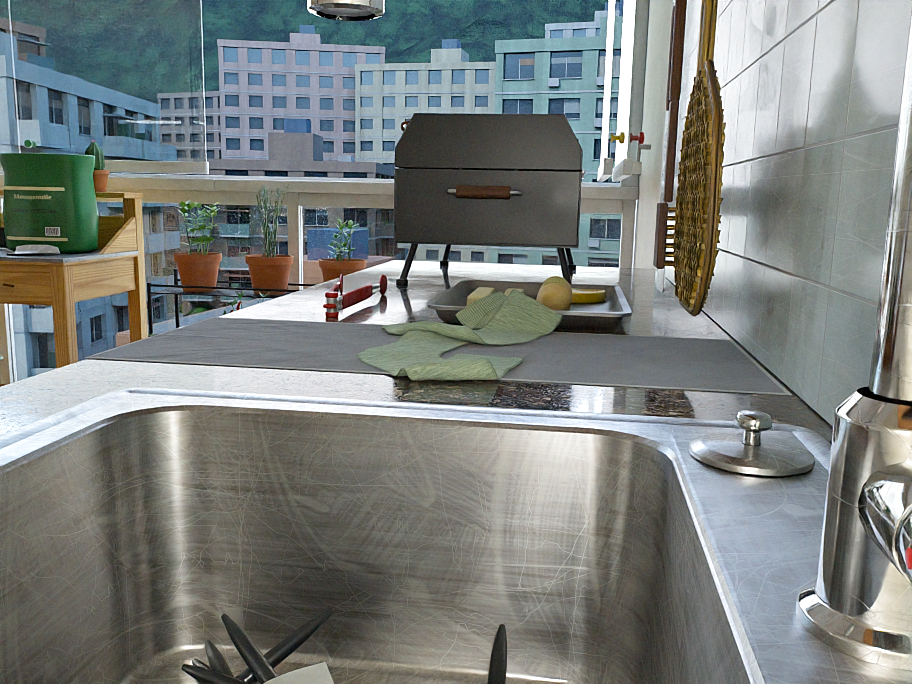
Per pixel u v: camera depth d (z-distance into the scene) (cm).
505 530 53.7
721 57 106.1
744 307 84.3
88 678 49.7
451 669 55.1
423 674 55.0
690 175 78.1
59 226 248.4
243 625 57.1
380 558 55.2
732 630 28.6
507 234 131.4
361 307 108.3
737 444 46.7
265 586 56.6
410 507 54.5
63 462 47.7
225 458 56.0
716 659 30.5
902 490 24.1
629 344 84.2
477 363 65.3
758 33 83.9
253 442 55.6
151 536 55.4
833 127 57.2
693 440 48.4
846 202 53.7
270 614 56.7
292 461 55.4
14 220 249.9
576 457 52.6
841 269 54.0
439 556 54.5
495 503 53.6
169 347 77.2
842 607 27.3
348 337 84.8
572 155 127.9
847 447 26.8
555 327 89.9
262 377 65.9
